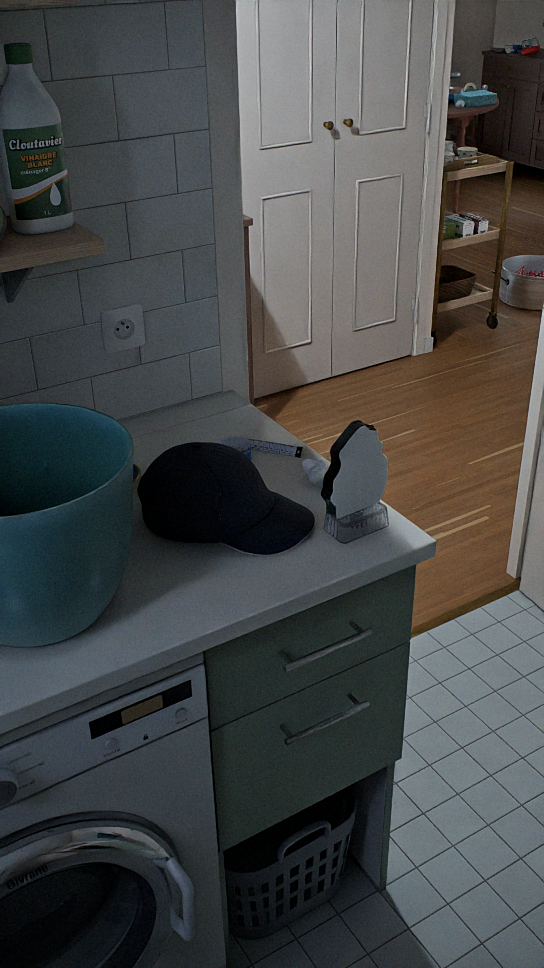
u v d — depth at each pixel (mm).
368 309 3977
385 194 3760
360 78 3464
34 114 1316
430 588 2768
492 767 2183
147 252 1649
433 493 3223
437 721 2311
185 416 1777
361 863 1939
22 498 1347
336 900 1894
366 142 3605
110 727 1245
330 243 3723
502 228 4236
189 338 1772
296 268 3689
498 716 2321
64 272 1585
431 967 1770
